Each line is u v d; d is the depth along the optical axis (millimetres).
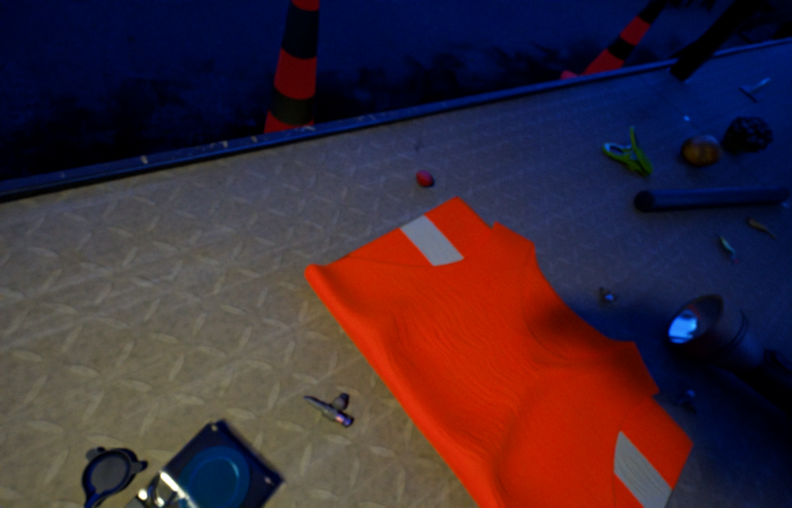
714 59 1404
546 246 607
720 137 1044
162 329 378
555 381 465
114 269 394
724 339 504
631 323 575
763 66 1556
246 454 345
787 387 512
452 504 374
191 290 406
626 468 444
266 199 495
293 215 494
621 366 509
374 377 416
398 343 417
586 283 591
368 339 394
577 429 445
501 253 552
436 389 407
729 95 1246
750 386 540
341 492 352
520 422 423
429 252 524
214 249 438
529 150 734
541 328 509
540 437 426
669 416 498
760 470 505
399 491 366
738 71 1416
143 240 419
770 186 895
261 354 393
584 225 664
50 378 331
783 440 544
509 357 468
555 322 521
